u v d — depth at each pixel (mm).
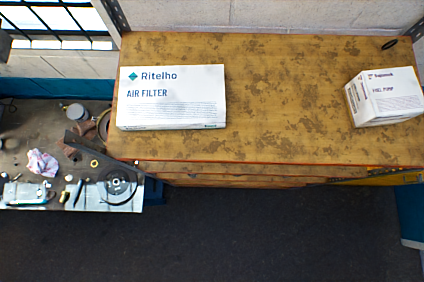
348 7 814
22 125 1526
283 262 2138
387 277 2105
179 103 764
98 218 2238
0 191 1422
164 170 1130
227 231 2205
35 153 1469
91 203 1402
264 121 811
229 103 828
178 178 1497
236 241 2183
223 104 763
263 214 2242
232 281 2101
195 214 2244
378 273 2114
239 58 873
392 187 2301
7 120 1535
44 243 2184
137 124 747
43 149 1485
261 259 2145
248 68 863
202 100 767
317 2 797
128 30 907
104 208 1395
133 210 1391
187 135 800
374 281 2098
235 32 950
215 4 816
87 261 2145
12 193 1418
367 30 920
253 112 820
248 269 2124
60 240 2190
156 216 2240
